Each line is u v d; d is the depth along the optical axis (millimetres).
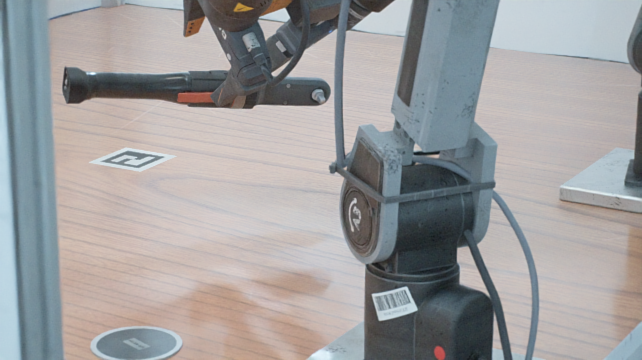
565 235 1412
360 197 1012
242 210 1478
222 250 1370
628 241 1397
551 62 2095
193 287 1283
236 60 1300
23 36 528
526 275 1313
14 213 544
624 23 2084
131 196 1519
